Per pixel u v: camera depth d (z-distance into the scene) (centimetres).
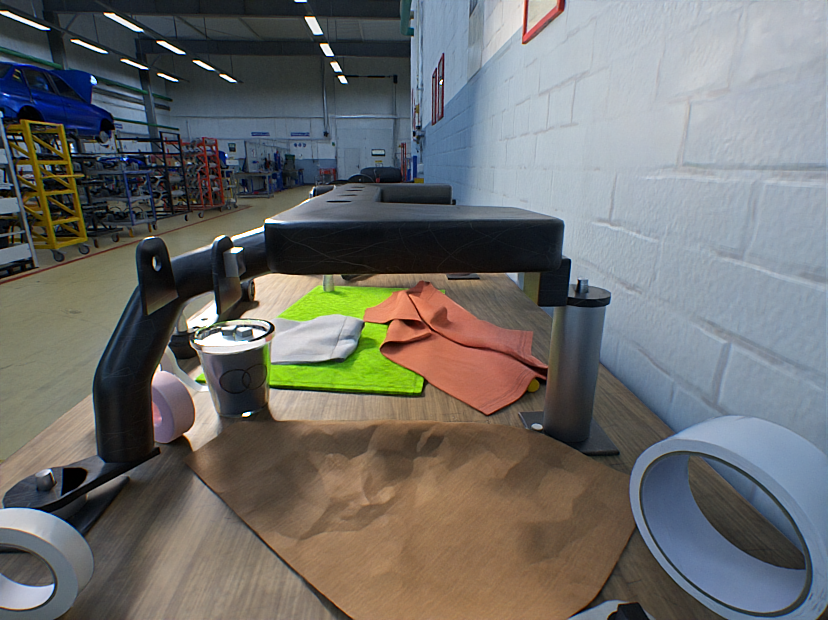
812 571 24.0
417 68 395.9
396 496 38.8
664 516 33.0
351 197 63.3
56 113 938.8
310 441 44.1
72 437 47.6
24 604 28.1
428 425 45.5
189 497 39.1
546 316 85.9
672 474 33.9
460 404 54.3
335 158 2551.4
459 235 37.3
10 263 544.1
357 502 38.1
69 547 27.2
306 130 2499.6
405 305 83.3
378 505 37.8
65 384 245.2
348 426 45.3
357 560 32.7
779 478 25.0
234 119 2462.7
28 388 240.7
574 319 42.2
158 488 40.1
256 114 2461.5
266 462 42.7
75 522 35.5
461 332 75.5
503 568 32.1
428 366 63.0
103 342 303.0
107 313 362.0
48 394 234.5
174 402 44.5
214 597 30.0
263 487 40.1
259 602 29.7
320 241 36.8
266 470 41.9
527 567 32.1
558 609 27.8
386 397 55.9
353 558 32.9
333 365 63.8
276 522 36.1
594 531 35.3
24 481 36.9
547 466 42.3
